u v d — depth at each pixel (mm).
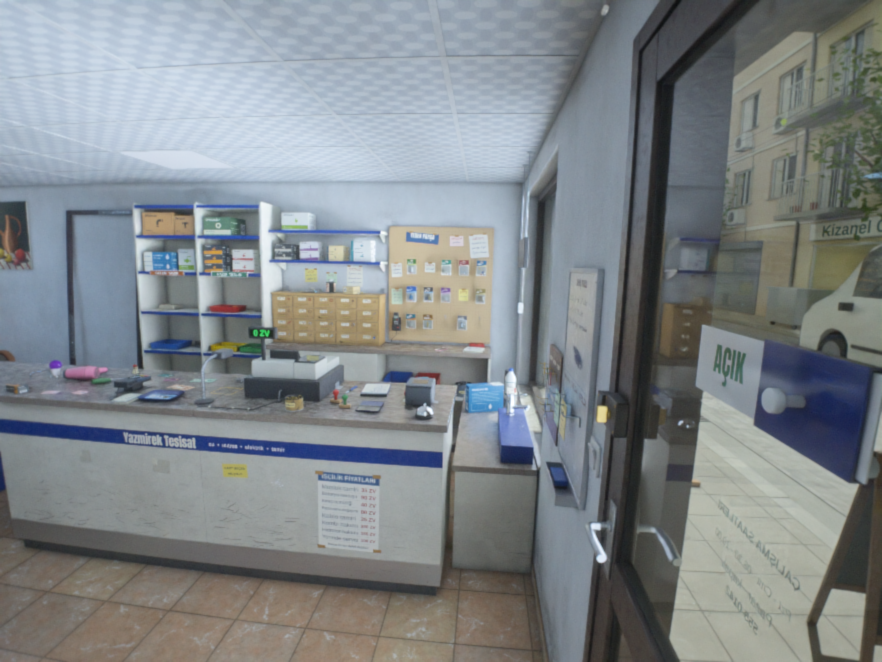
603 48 1251
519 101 1952
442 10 1251
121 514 2237
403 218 3995
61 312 4444
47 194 4273
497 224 3929
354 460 2068
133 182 4147
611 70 1163
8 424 2224
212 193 4119
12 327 4525
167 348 4022
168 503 2200
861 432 362
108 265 4320
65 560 2289
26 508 2294
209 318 4022
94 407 2127
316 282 4152
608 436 1078
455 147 2760
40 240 4351
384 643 1877
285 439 2088
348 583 2205
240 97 1955
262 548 2185
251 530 2177
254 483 2137
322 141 2680
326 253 4104
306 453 2085
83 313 4421
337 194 4017
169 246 4208
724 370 591
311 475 2102
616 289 1073
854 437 366
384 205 3994
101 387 2378
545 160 2489
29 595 2021
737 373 560
